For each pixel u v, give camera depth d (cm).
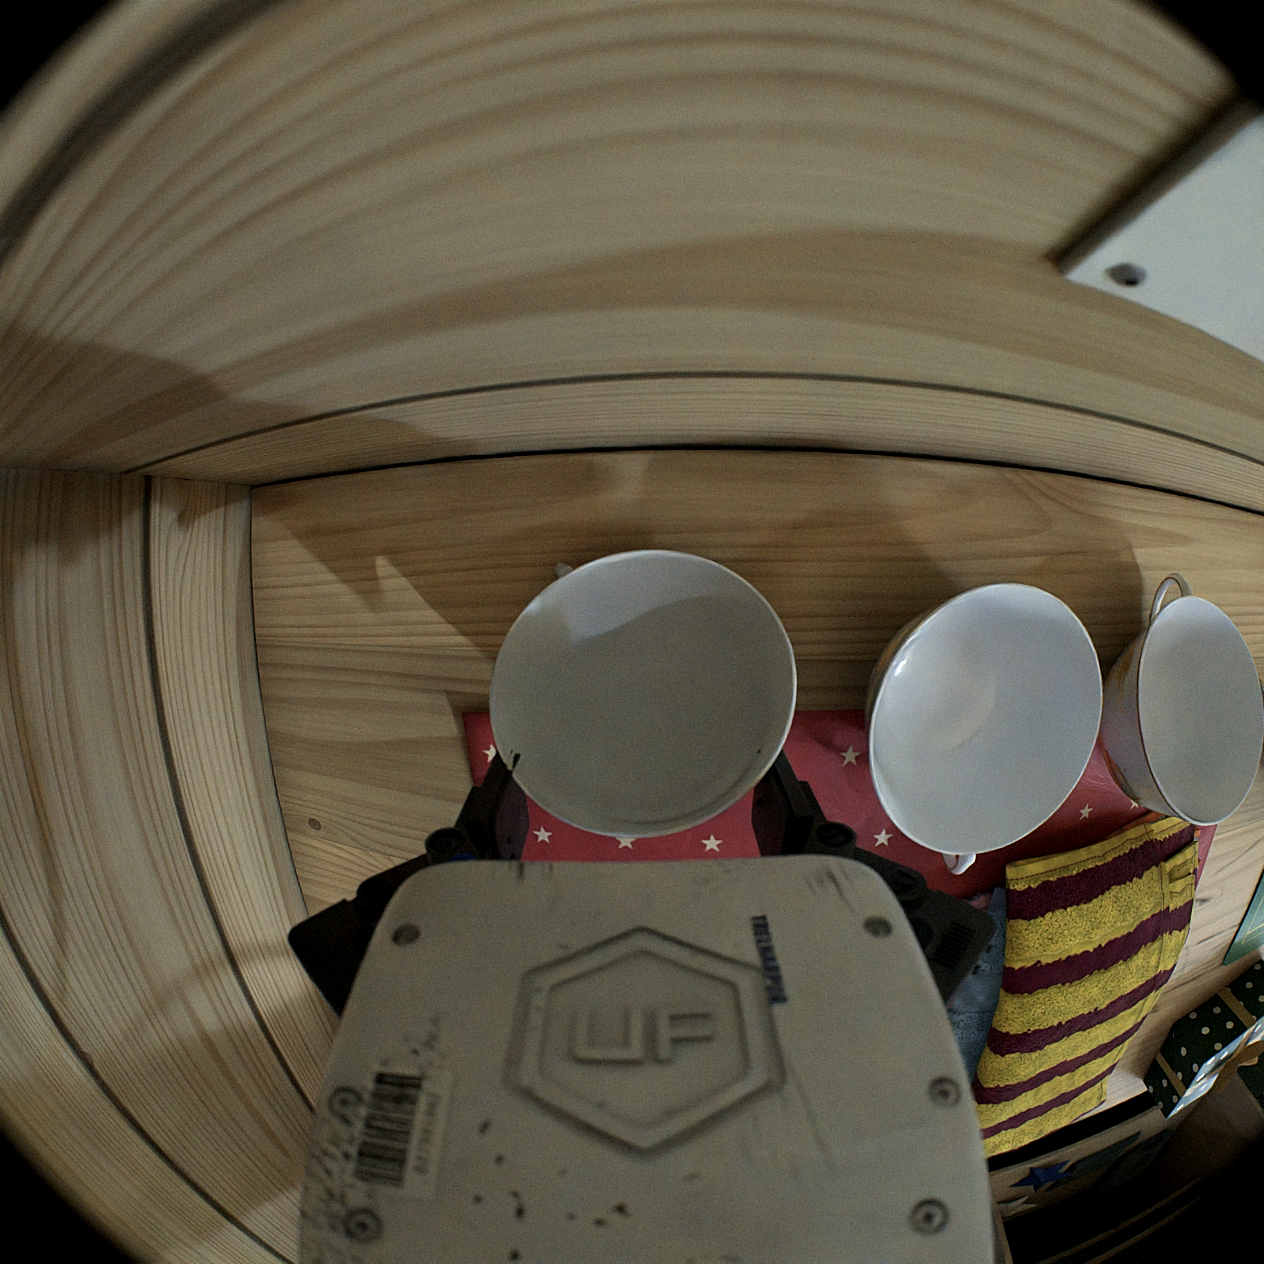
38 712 12.1
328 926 10.1
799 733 21.8
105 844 14.6
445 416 16.0
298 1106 21.4
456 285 7.5
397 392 13.0
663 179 5.0
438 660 23.9
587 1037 6.2
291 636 25.1
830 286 7.5
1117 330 6.3
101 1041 10.3
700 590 19.1
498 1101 5.1
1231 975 18.3
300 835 26.8
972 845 16.0
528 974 7.4
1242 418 7.3
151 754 18.2
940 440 17.4
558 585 18.8
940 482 19.8
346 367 10.6
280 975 24.2
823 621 21.2
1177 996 19.5
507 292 8.0
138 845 16.5
